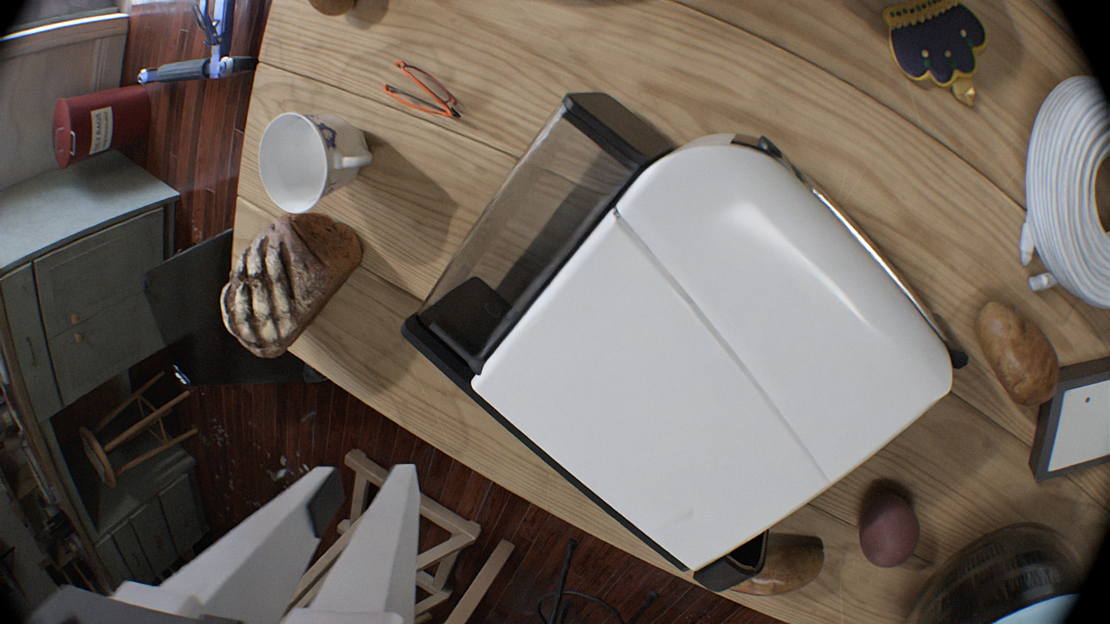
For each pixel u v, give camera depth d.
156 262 1.760
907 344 0.259
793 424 0.303
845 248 0.262
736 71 0.338
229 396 2.083
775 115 0.339
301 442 1.971
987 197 0.290
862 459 0.291
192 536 2.666
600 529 0.541
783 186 0.264
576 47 0.373
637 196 0.290
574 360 0.341
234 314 0.490
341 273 0.476
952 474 0.373
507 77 0.401
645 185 0.286
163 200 1.681
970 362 0.337
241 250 0.592
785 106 0.334
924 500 0.392
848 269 0.261
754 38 0.323
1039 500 0.336
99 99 1.436
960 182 0.297
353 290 0.542
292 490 0.161
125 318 1.697
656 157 0.320
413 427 0.583
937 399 0.259
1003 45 0.239
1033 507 0.341
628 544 0.535
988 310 0.301
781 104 0.335
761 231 0.270
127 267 1.615
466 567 1.877
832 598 0.468
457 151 0.441
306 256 0.441
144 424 2.008
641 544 0.529
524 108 0.406
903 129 0.304
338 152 0.410
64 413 2.082
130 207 1.560
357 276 0.533
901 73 0.288
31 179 1.441
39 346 1.289
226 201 1.650
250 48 1.380
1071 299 0.276
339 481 0.186
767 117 0.342
